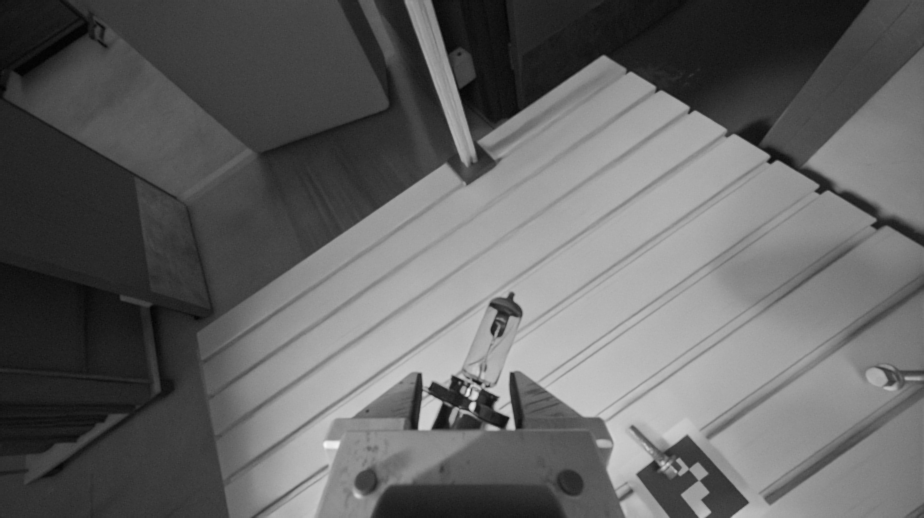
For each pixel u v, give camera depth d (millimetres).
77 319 1261
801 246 381
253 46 1391
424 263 498
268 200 1718
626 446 349
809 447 314
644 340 384
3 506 1388
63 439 1290
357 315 492
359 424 122
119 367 1283
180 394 1385
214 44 1364
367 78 1583
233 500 431
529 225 479
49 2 3118
